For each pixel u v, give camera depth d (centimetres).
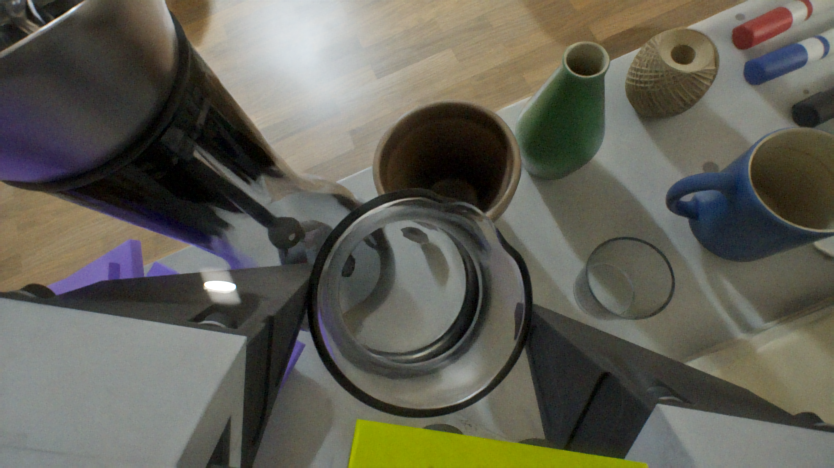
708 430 6.3
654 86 38.5
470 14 140.6
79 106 9.6
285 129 135.3
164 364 5.5
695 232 38.6
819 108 39.2
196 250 44.6
